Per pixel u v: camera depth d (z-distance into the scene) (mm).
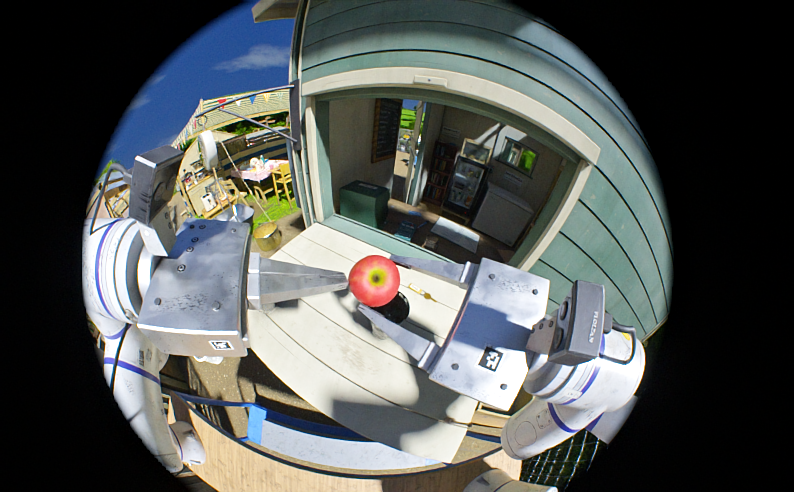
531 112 145
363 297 197
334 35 167
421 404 310
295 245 650
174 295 55
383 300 199
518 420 107
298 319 442
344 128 694
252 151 3377
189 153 3132
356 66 261
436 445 226
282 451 471
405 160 5865
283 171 2199
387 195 859
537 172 1794
